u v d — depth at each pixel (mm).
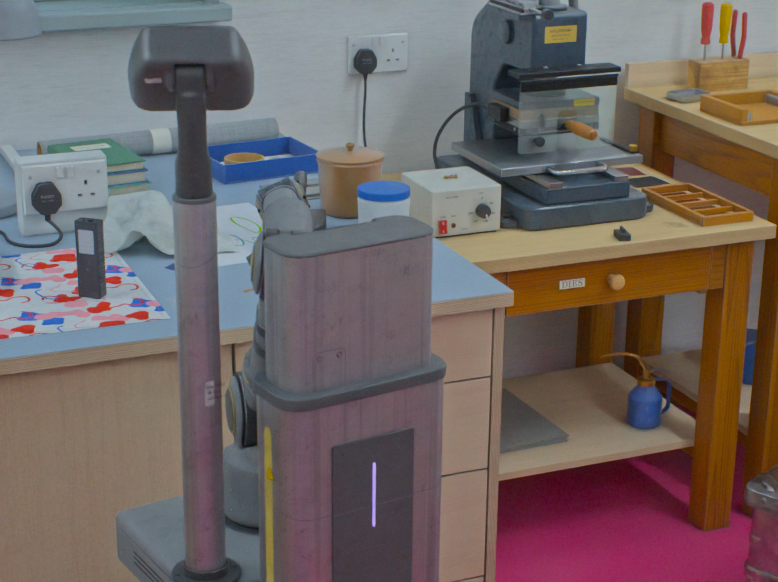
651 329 4043
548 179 3316
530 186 3354
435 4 3665
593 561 3460
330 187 2921
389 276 1917
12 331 2365
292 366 1891
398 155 3748
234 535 2175
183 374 1958
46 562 2424
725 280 3396
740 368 3486
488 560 2747
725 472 3562
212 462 1994
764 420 3571
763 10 4016
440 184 3256
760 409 3580
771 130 3484
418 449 2001
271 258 1876
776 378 3535
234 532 2183
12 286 2557
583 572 3414
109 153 3119
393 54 3653
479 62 3589
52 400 2346
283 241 1889
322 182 2935
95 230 2462
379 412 1950
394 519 2010
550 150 3468
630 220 3384
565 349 4104
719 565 3449
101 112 3441
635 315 4042
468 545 2721
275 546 1971
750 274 3416
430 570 2071
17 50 3330
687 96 3724
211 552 2033
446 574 2722
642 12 3883
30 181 2774
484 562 2755
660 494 3771
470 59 3743
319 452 1918
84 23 3302
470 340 2594
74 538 2430
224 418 2465
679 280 3353
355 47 3611
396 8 3630
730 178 3622
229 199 3051
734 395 3503
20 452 2352
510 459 3476
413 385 1964
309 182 3139
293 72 3582
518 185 3405
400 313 1942
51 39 3351
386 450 1970
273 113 3594
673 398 3964
